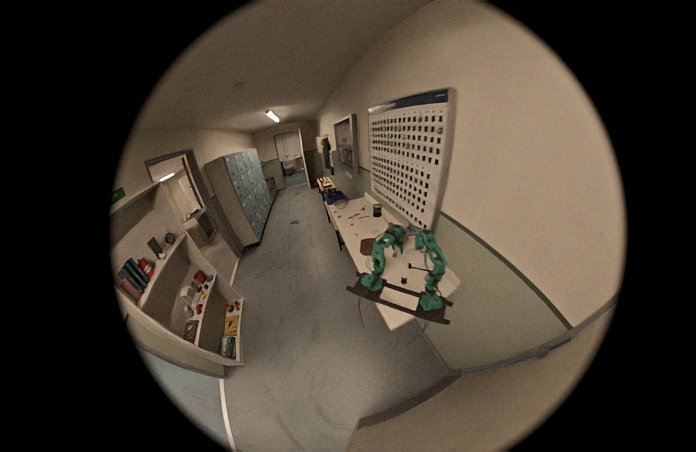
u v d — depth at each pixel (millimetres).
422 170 684
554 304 204
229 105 871
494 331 467
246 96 884
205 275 1001
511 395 143
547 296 237
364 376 924
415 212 852
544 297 249
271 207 3753
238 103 950
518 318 349
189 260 824
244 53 267
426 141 603
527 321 305
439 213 719
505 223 394
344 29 339
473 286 596
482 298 546
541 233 264
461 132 438
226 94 621
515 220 352
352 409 663
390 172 970
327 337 1234
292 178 6199
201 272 906
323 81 1171
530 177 261
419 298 657
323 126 2967
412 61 421
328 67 842
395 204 1035
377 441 236
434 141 541
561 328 151
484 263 519
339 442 380
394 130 756
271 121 2672
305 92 1422
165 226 539
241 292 1566
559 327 161
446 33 189
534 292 292
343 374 937
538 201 256
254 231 2230
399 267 856
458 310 721
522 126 216
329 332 1279
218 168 1381
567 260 175
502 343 410
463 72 276
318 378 885
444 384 657
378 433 311
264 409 501
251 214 2231
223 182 1532
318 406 659
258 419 386
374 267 723
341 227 1209
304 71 821
